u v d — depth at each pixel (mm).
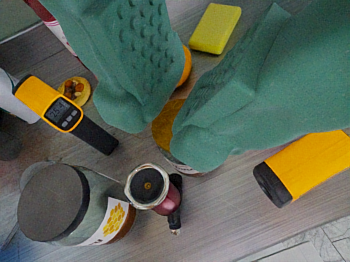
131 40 55
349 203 317
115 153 435
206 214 355
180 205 337
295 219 324
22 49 548
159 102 74
